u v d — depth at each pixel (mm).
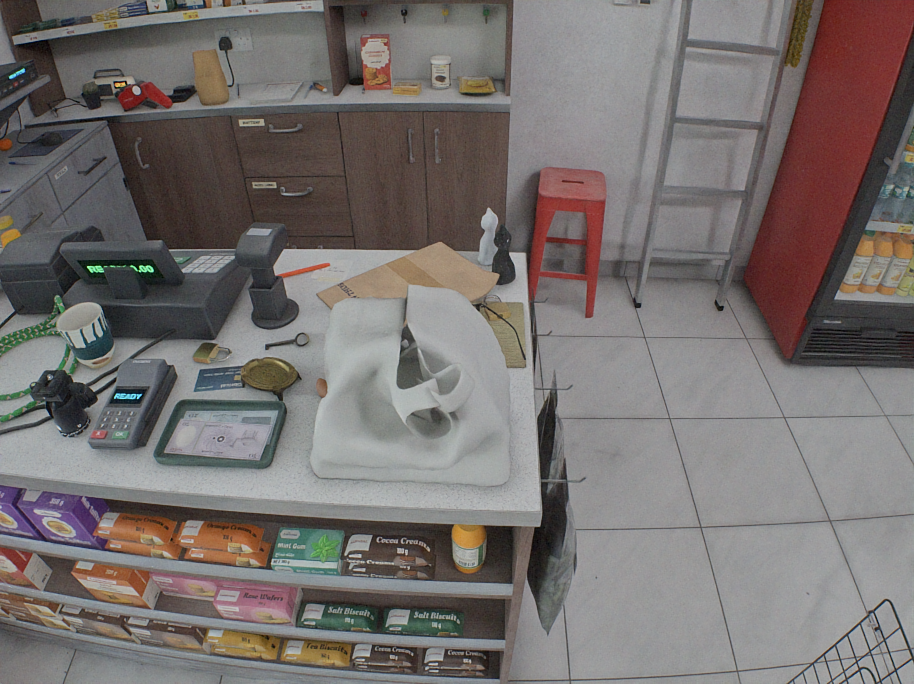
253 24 2027
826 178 1925
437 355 637
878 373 2223
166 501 784
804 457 1912
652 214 2287
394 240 2315
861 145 1700
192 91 2093
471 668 1222
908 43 1422
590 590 1579
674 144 2293
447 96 1989
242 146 2066
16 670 1332
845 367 2253
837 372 2231
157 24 2017
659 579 1598
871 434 1979
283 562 939
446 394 627
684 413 2078
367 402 714
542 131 2292
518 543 835
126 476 785
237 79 2168
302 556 948
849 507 1749
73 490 787
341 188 2171
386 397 711
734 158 2313
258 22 2022
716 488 1829
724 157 2314
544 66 2120
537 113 2244
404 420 614
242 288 1108
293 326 1039
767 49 1885
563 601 994
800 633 1448
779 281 2300
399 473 785
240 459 809
